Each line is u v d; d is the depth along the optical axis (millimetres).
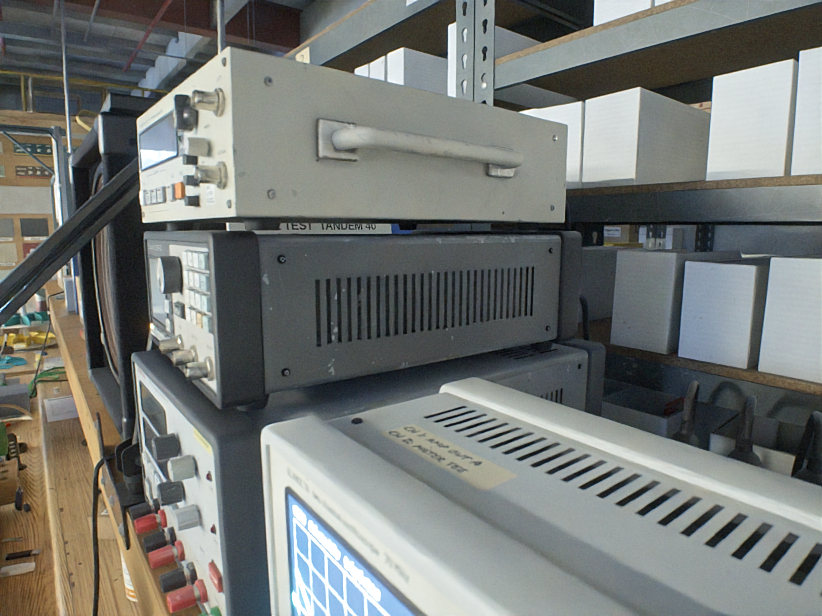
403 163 318
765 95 464
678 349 587
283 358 290
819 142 431
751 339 502
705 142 675
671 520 171
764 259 641
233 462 258
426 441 209
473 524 143
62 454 1359
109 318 777
